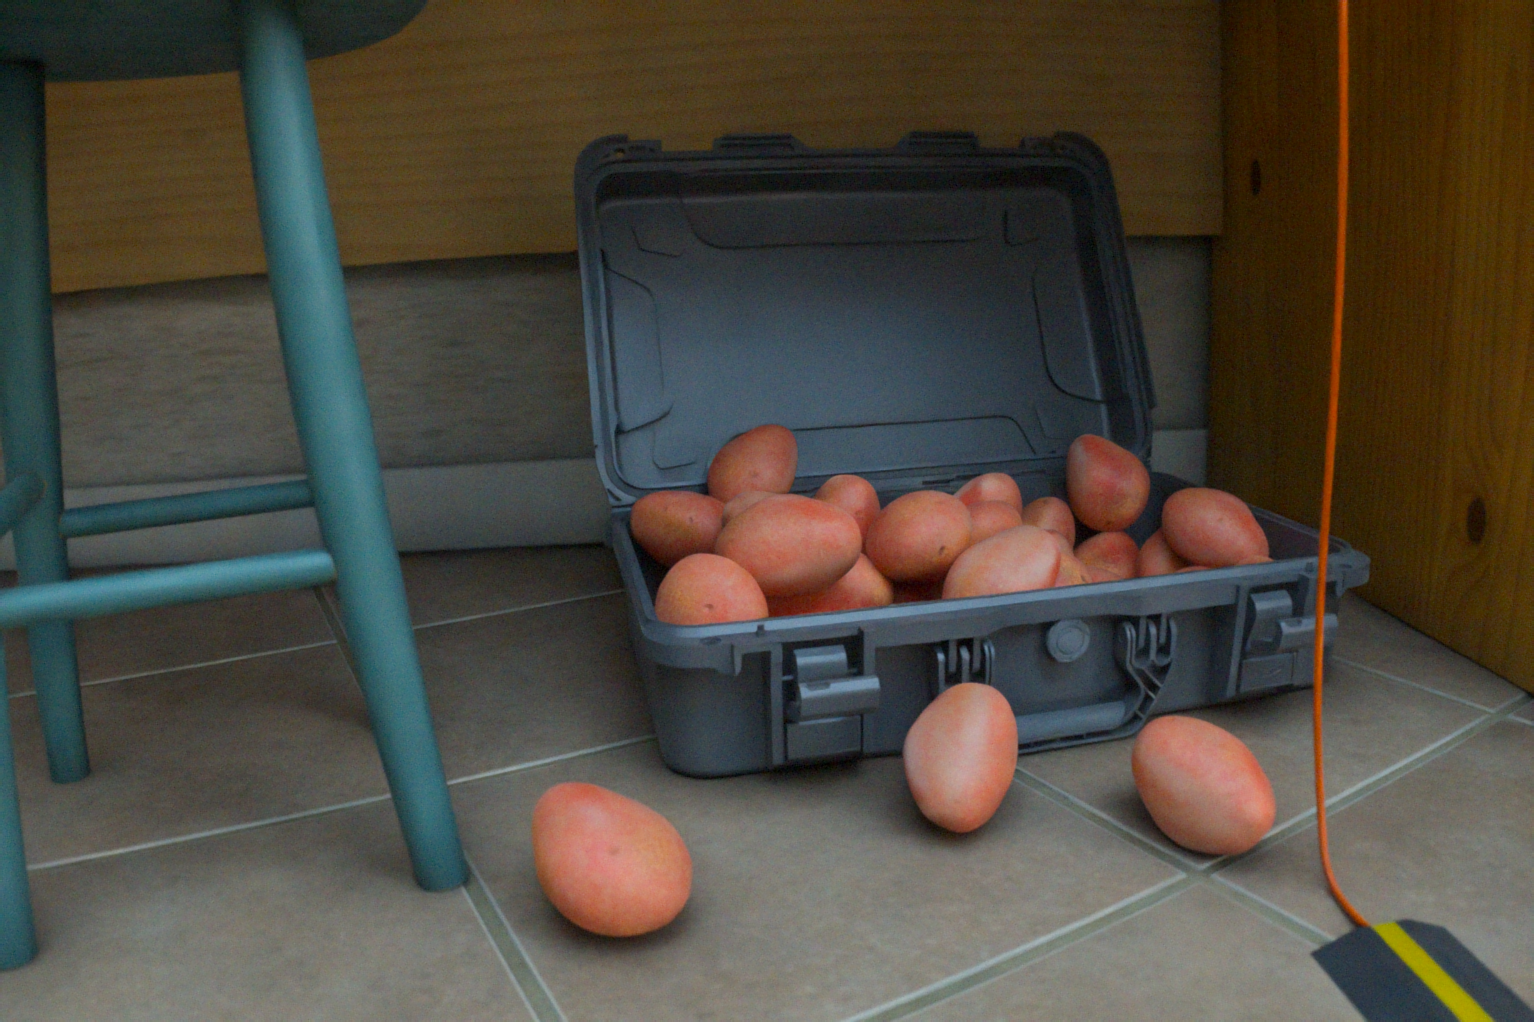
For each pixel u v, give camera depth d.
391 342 1.137
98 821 0.601
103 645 0.904
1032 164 1.025
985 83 1.072
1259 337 1.063
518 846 0.583
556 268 1.133
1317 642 0.514
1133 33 1.069
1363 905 0.481
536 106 1.048
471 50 1.032
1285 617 0.679
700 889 0.539
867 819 0.601
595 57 1.042
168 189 1.037
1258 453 1.082
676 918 0.515
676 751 0.653
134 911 0.511
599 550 1.162
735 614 0.635
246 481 1.145
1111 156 1.096
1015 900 0.516
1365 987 0.418
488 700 0.781
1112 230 1.024
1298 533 0.771
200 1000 0.445
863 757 0.669
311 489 0.505
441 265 1.123
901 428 1.002
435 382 1.149
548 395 1.160
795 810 0.615
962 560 0.684
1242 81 1.043
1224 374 1.146
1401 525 0.840
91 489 1.134
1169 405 1.209
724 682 0.637
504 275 1.130
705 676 0.633
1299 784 0.602
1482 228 0.712
